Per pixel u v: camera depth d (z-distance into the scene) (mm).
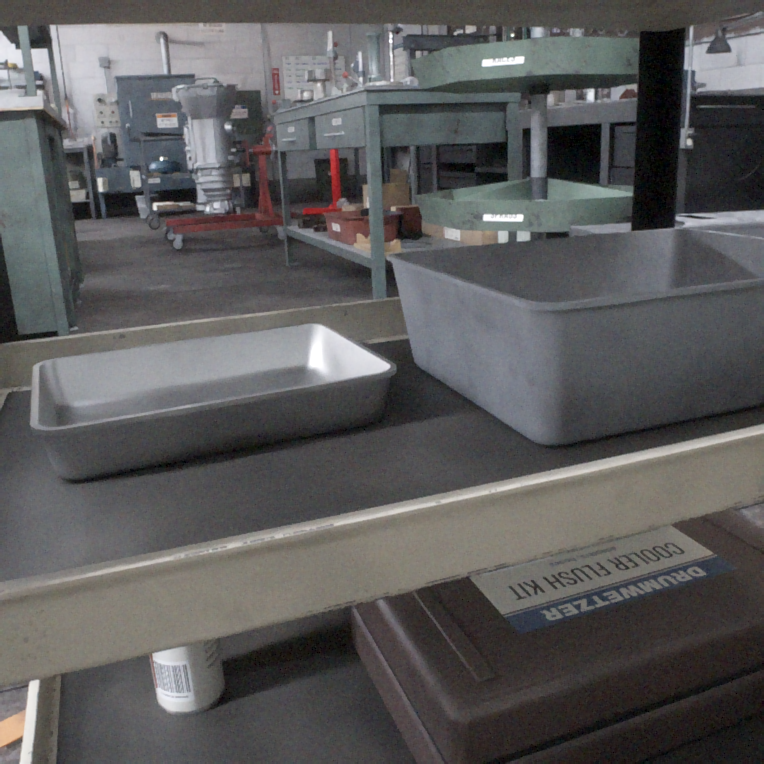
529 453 516
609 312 484
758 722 650
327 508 450
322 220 4336
